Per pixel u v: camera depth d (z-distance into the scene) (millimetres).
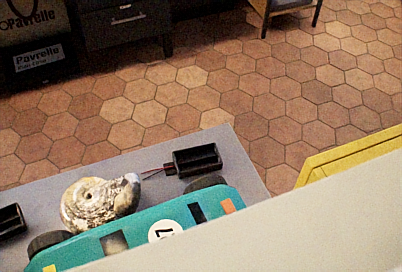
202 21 2369
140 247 154
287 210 165
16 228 609
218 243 156
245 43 2258
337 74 2137
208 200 533
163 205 526
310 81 2098
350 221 163
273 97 2018
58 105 1943
